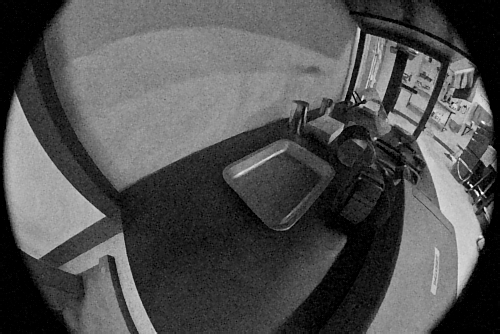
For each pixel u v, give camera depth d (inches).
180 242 6.79
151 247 6.21
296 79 18.64
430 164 24.18
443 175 19.36
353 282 4.65
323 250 6.49
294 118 15.09
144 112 8.81
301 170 11.46
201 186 10.09
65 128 3.23
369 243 6.23
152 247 6.22
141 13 3.86
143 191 9.31
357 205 5.92
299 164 12.03
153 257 5.77
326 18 13.38
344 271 5.29
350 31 19.59
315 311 3.91
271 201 9.17
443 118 38.98
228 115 14.98
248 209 8.78
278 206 8.87
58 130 2.62
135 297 6.78
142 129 9.42
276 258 6.39
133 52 5.50
